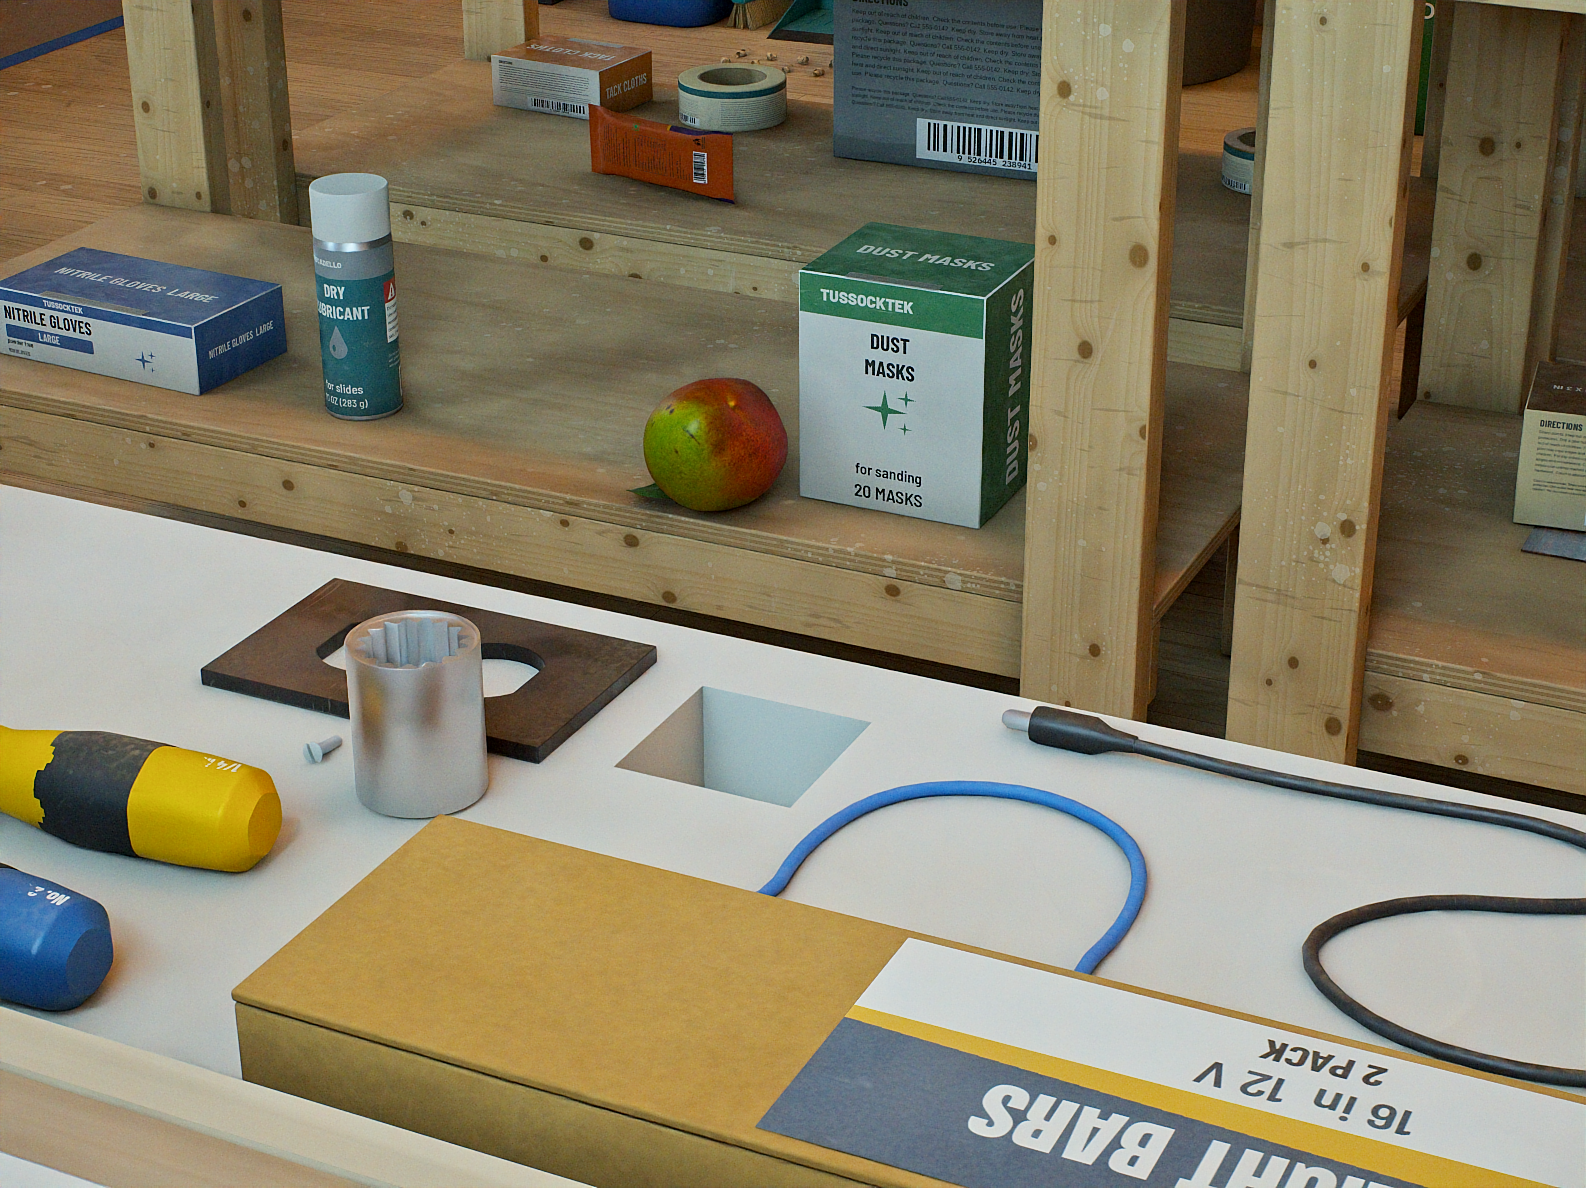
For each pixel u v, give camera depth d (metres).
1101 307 1.930
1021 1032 0.585
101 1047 0.585
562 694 0.800
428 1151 0.552
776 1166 0.552
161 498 2.435
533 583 2.755
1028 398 2.223
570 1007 0.595
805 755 0.810
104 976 0.665
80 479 2.468
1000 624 2.111
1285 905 0.706
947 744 0.783
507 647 0.830
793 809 0.751
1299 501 1.922
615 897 0.635
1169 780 0.764
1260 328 1.885
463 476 2.280
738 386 2.164
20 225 3.802
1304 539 1.932
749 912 0.629
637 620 0.856
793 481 2.263
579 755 0.779
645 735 0.789
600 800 0.756
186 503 2.424
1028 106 2.972
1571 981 0.673
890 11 2.993
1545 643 1.991
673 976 0.605
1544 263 2.447
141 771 0.716
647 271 2.901
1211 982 0.674
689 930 0.622
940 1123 0.556
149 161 2.931
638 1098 0.565
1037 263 1.938
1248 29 4.480
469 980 0.604
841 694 0.811
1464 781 2.386
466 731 0.742
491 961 0.611
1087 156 1.891
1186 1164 0.544
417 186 2.998
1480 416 2.384
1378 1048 0.579
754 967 0.608
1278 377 1.893
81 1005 0.667
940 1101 0.563
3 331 2.529
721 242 2.849
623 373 2.487
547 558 2.275
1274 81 1.813
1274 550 1.945
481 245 2.980
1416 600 2.056
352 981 0.604
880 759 0.776
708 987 0.601
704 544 2.202
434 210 2.989
